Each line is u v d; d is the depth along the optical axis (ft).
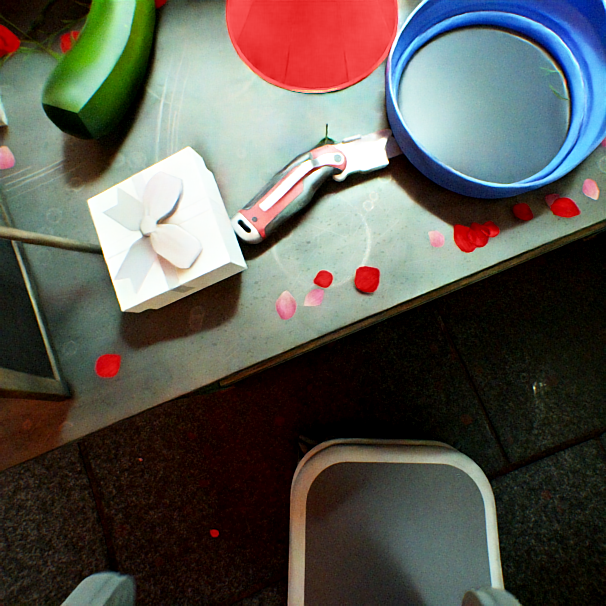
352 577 2.508
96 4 1.064
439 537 2.553
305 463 2.679
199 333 1.065
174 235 0.908
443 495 2.594
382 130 1.130
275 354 1.059
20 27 1.200
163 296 0.960
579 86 1.161
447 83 1.170
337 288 1.091
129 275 0.954
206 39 1.210
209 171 1.051
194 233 0.925
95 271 1.089
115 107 1.047
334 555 2.527
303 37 1.083
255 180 1.139
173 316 1.072
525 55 1.203
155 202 0.921
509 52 1.201
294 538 2.557
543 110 1.171
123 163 1.142
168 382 1.043
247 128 1.165
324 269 1.099
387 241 1.115
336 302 1.084
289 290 1.088
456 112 1.151
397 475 2.610
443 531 2.559
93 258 1.095
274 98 1.182
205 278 0.947
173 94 1.179
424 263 1.105
